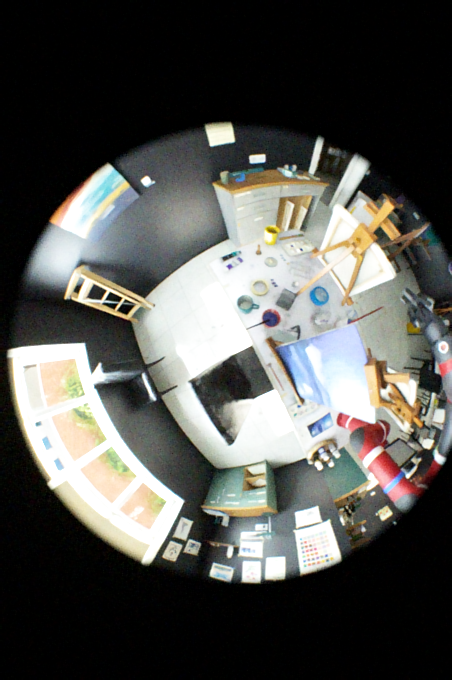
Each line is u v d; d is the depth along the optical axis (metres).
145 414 1.200
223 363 0.766
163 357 1.500
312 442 0.651
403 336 0.981
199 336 1.450
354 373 0.212
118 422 0.794
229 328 1.396
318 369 0.343
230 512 0.747
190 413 1.575
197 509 0.740
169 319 1.486
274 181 0.333
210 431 1.565
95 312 0.900
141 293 1.377
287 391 0.645
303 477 1.080
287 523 0.468
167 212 0.539
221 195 0.515
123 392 1.046
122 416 0.881
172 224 0.704
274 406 1.413
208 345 1.445
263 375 0.916
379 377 0.152
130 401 1.086
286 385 0.643
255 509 0.681
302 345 0.364
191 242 1.078
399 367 1.048
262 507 0.666
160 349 1.544
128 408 1.011
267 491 0.905
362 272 0.265
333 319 0.573
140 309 1.549
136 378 1.095
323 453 0.539
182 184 0.317
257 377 0.922
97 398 0.674
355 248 0.192
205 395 0.491
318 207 0.960
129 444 0.763
